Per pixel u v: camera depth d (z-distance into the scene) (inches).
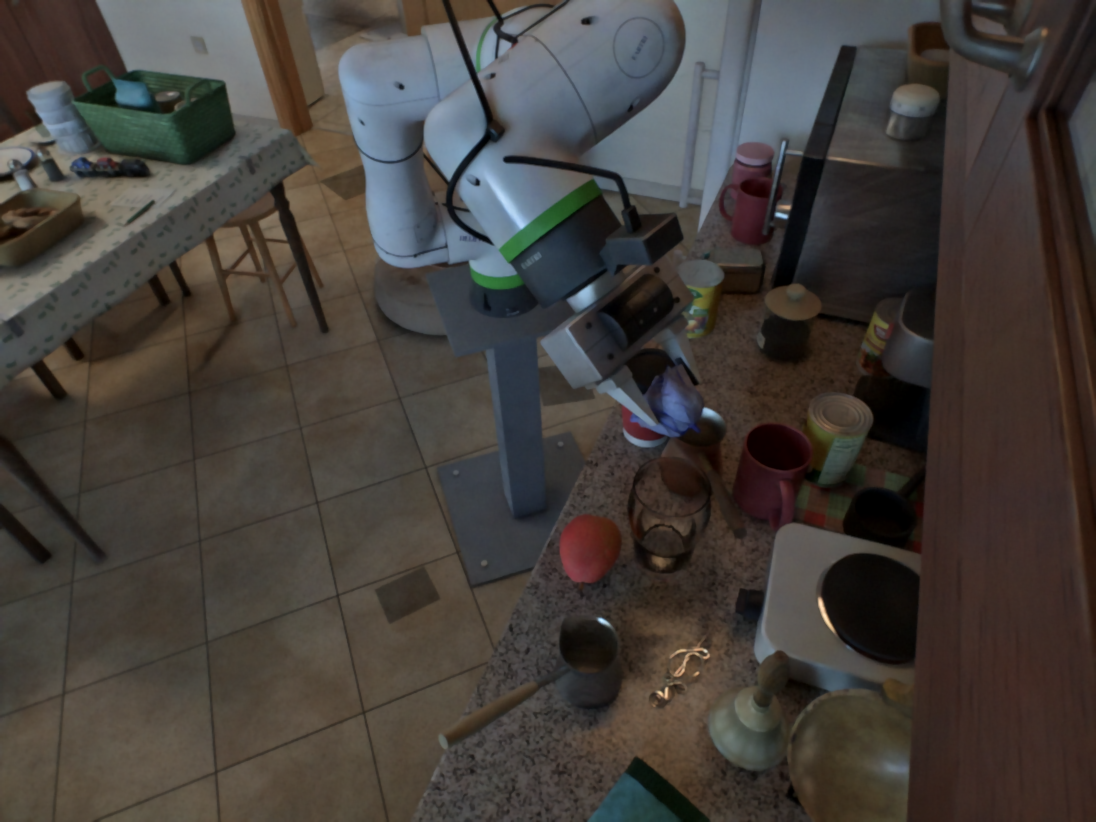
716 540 34.27
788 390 41.37
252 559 76.15
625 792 26.36
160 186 74.15
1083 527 5.54
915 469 36.93
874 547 31.06
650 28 21.59
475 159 22.07
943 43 46.69
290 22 149.53
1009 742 5.63
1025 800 5.13
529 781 26.95
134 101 74.99
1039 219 8.68
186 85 80.97
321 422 90.34
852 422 34.07
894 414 38.88
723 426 35.12
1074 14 9.68
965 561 7.84
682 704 28.79
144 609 72.34
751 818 25.82
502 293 55.68
